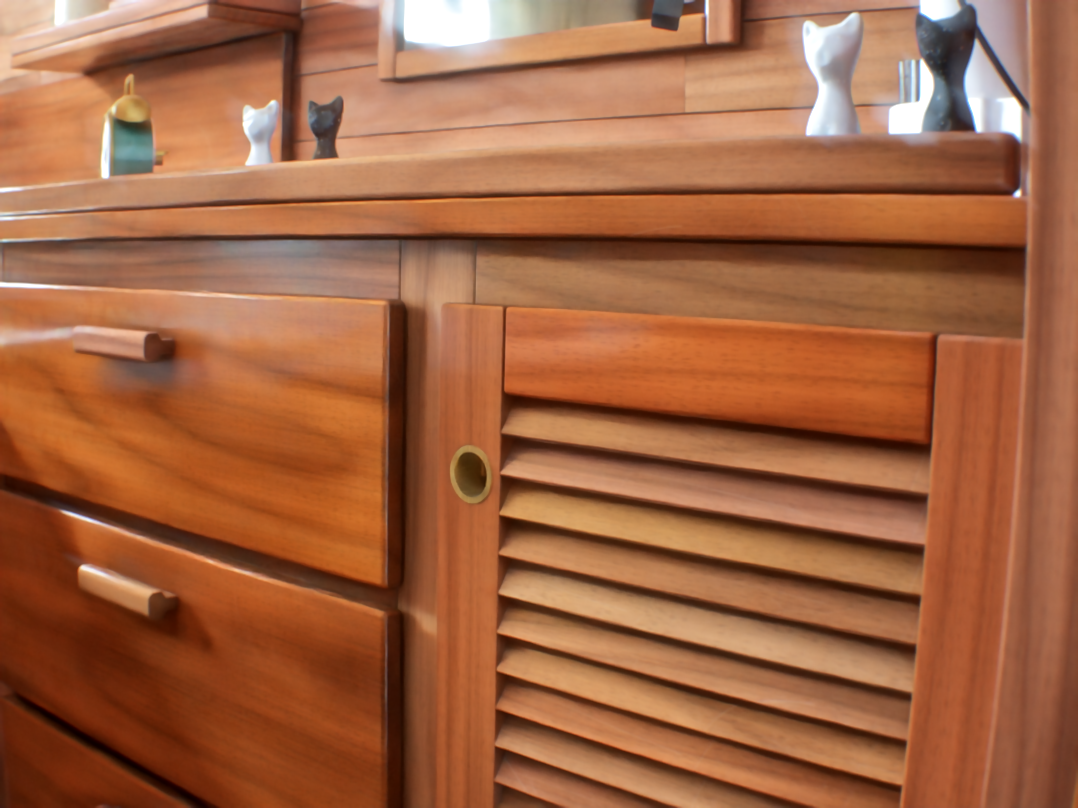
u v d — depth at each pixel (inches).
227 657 41.34
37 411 49.29
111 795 47.68
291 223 37.49
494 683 33.19
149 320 43.18
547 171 30.81
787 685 27.57
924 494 24.90
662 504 29.41
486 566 33.11
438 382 35.03
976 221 23.66
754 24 48.82
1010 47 32.95
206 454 41.31
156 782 45.99
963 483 24.28
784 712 27.88
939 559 24.70
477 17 58.04
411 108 61.93
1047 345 18.21
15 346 50.32
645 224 28.97
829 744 26.87
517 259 32.85
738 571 28.46
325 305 36.78
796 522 26.93
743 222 27.23
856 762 26.30
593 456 31.09
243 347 39.57
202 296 40.95
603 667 31.27
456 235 33.04
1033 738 18.60
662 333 28.97
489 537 32.97
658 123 52.27
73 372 47.06
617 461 30.58
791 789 27.43
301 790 39.18
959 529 24.38
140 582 44.47
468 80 59.27
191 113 73.19
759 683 27.99
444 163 33.12
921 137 24.33
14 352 50.41
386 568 35.88
